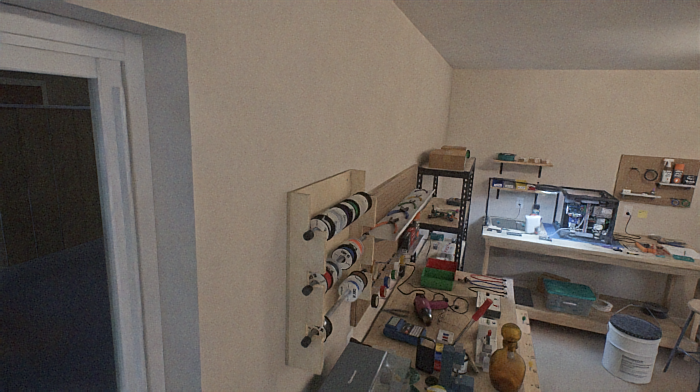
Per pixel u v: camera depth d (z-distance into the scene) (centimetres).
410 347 177.6
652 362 294.2
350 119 134.2
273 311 97.8
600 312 361.6
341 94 123.8
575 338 352.4
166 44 62.4
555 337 352.1
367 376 122.9
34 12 49.1
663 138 360.1
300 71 96.7
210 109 67.8
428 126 297.6
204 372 74.8
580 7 163.6
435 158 264.1
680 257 319.8
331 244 127.5
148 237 69.4
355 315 160.3
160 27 56.2
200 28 63.5
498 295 232.3
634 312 365.3
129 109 63.1
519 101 394.4
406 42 198.5
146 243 69.1
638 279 388.5
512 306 220.5
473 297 228.8
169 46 62.3
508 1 158.9
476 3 163.6
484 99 405.1
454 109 417.1
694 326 323.1
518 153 403.8
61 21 52.1
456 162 260.3
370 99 152.9
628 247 340.4
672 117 354.9
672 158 358.6
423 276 237.9
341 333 152.4
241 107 75.9
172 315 73.5
